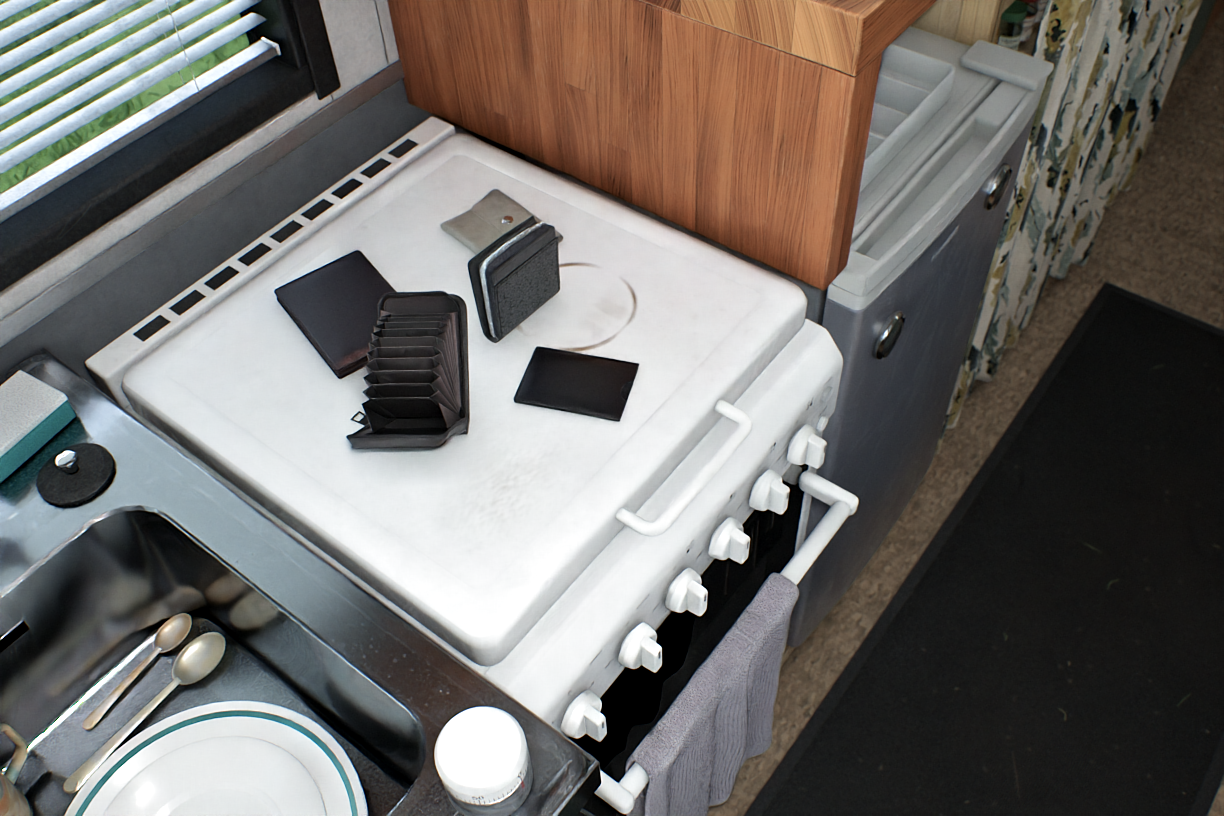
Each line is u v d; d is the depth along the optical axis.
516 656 0.879
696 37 0.985
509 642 0.864
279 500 0.940
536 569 0.877
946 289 1.389
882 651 1.792
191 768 0.920
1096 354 2.204
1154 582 1.854
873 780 1.651
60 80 0.998
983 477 2.018
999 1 1.365
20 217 1.042
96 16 0.992
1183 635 1.786
